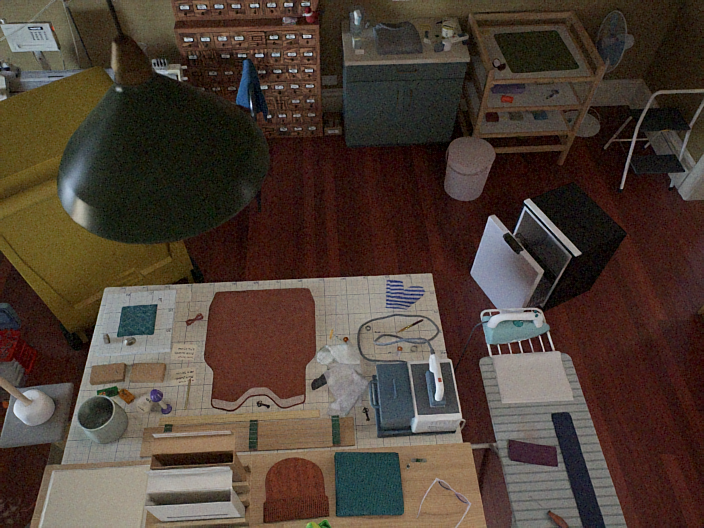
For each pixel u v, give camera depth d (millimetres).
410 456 1915
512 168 4058
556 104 3655
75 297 2852
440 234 3679
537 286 3153
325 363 2229
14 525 2606
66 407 2339
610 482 1883
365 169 4050
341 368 2217
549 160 4110
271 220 3751
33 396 2249
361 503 1780
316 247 3612
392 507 1774
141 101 753
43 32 3447
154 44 3864
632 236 3671
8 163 2217
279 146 4199
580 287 3280
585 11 3838
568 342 3194
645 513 2641
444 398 1930
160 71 3460
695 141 3743
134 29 3766
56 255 2589
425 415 1937
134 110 754
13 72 3436
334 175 4012
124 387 2173
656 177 4004
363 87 3674
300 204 3840
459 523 1760
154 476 1603
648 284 3439
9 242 2385
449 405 1955
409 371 2042
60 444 2510
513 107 3630
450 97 3779
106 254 2779
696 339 3207
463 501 1823
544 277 3193
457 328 3249
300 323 2340
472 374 3073
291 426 2068
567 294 3265
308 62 3737
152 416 2103
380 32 3601
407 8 3750
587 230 2962
